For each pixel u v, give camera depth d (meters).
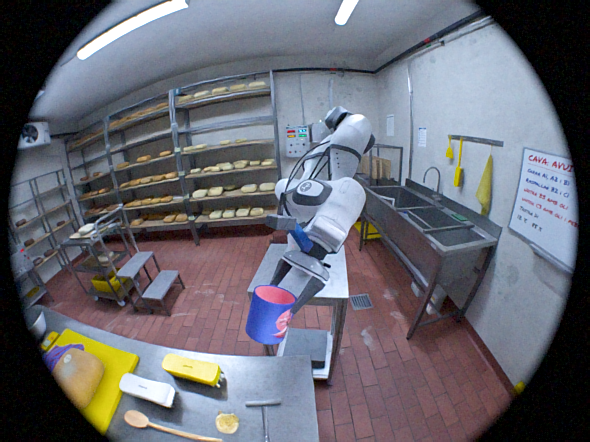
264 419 0.336
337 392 1.015
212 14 1.090
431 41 1.134
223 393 0.399
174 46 1.465
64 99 1.317
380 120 2.698
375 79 2.487
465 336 1.148
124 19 0.704
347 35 1.692
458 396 0.733
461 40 0.812
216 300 1.909
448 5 0.717
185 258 2.669
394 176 2.565
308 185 0.493
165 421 0.288
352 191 0.452
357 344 1.360
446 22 0.847
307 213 0.508
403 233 1.504
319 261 0.410
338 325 0.783
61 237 2.155
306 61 2.388
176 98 2.497
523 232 0.725
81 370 0.271
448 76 1.133
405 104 1.945
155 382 0.353
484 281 1.073
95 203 3.089
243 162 2.708
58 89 1.036
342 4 1.029
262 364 0.493
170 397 0.332
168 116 2.603
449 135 1.311
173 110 2.168
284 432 0.305
